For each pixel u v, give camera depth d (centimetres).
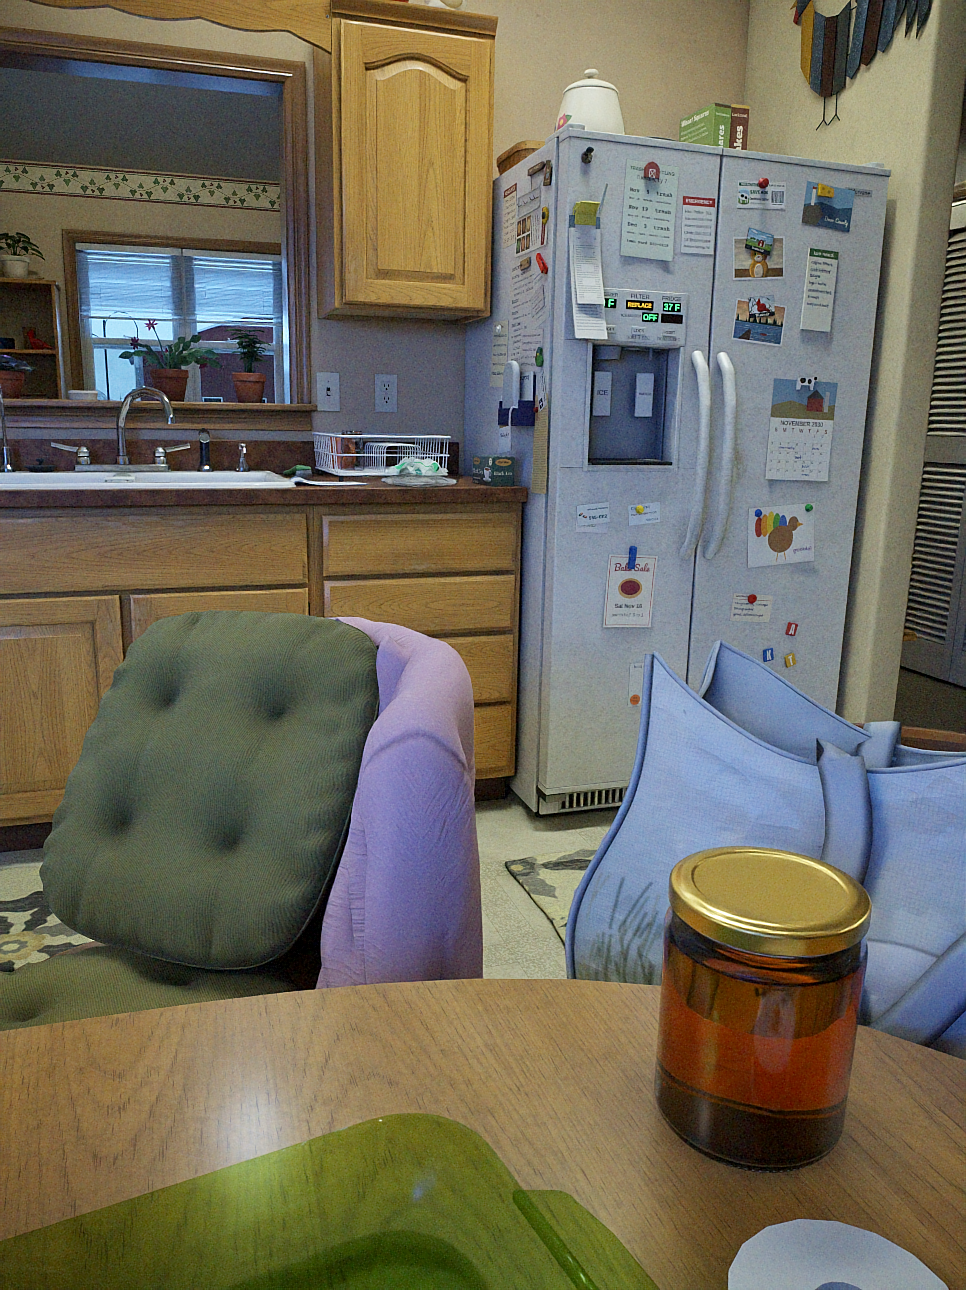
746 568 263.4
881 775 60.2
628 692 260.4
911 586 441.7
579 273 228.1
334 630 109.3
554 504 243.3
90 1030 50.7
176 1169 41.4
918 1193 40.7
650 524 251.3
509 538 258.4
